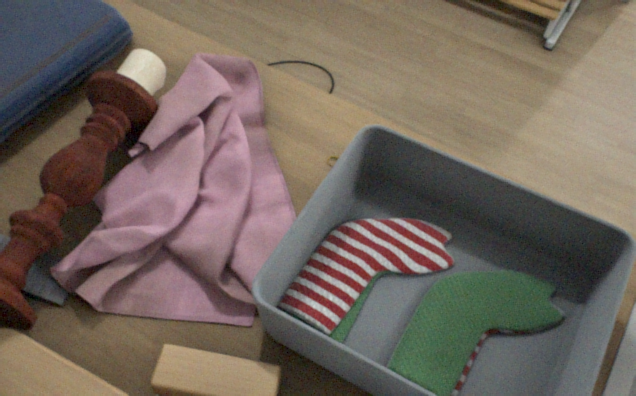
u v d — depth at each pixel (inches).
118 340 19.56
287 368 19.15
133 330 19.75
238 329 19.84
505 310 19.85
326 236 21.62
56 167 20.31
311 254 21.10
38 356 17.66
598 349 16.88
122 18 25.87
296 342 18.35
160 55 26.90
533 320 19.76
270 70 26.51
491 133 70.98
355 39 79.55
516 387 18.79
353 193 22.63
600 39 80.46
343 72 76.11
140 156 22.74
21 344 17.85
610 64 77.84
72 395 17.06
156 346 19.47
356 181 22.64
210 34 79.55
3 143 23.96
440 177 21.31
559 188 66.74
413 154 21.21
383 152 21.90
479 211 21.49
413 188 22.40
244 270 20.49
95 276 20.00
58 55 24.35
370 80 75.42
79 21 25.54
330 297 19.93
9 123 23.15
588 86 75.56
